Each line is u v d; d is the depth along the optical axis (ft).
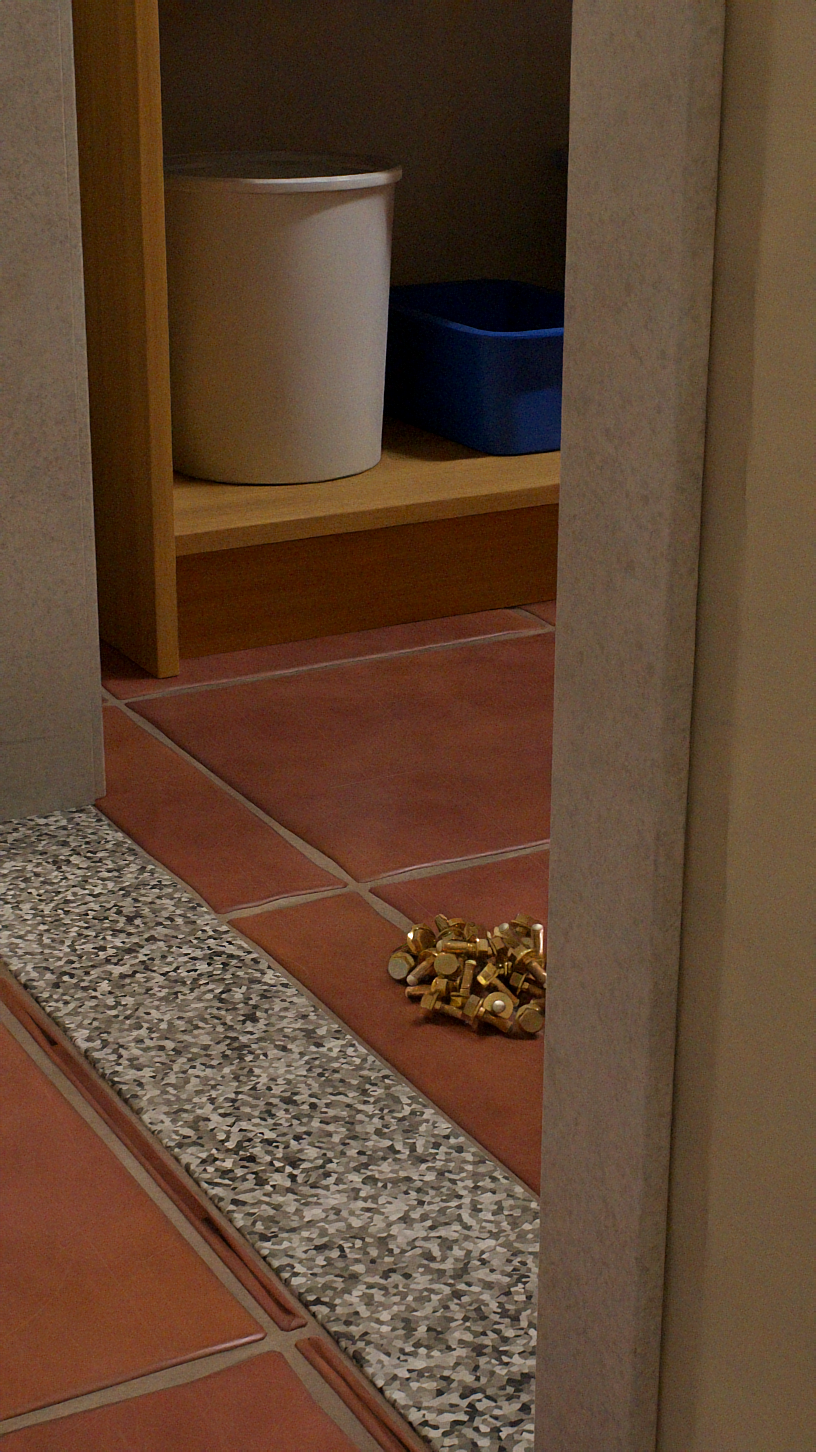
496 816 5.360
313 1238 3.666
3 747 5.260
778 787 2.201
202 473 6.773
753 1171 2.345
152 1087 4.130
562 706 2.452
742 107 2.081
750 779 2.239
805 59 1.994
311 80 7.891
